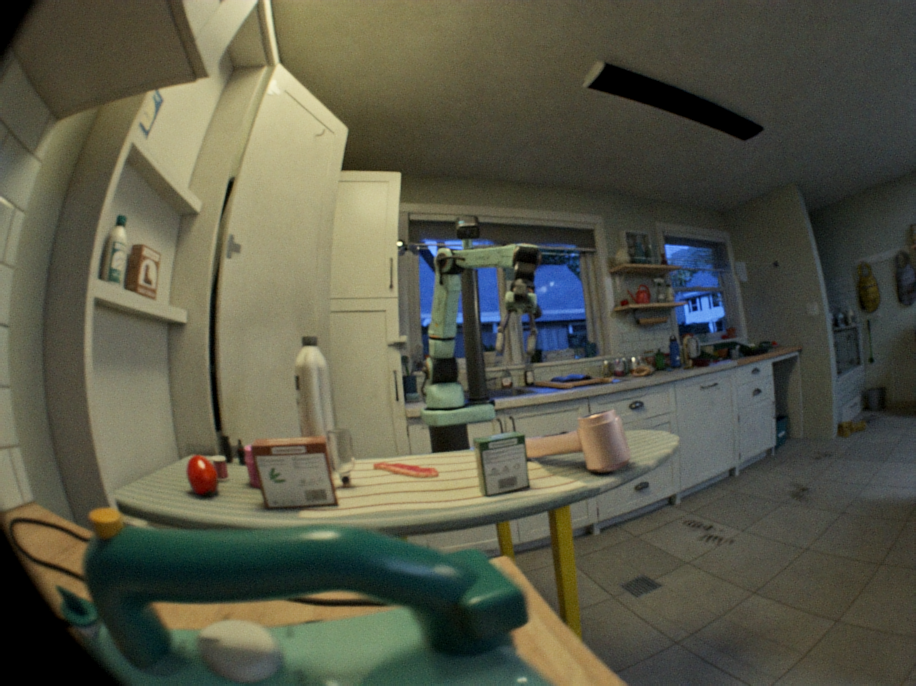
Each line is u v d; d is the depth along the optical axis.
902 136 1.746
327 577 0.077
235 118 0.677
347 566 0.082
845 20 0.919
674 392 2.068
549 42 1.302
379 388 1.470
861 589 0.626
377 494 0.457
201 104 0.570
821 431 2.454
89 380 0.195
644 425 1.941
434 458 0.673
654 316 2.869
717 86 1.588
